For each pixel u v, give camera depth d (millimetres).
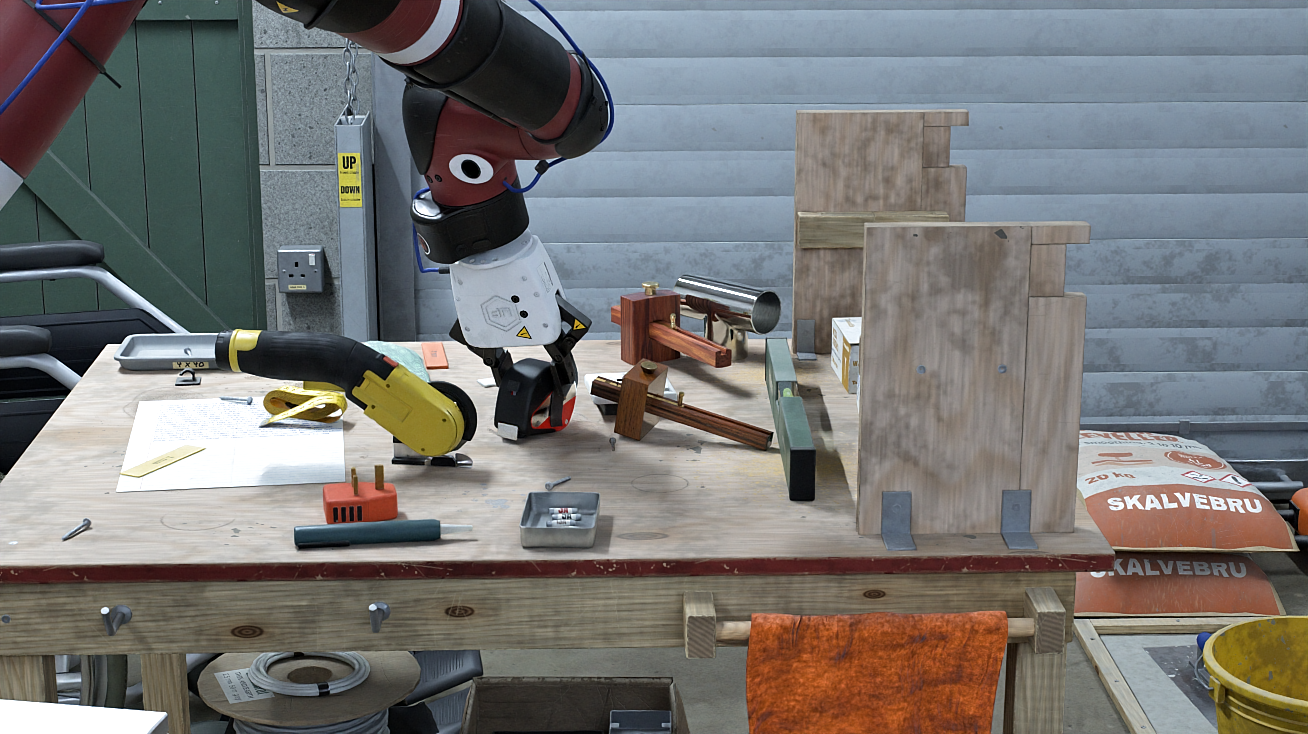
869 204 2492
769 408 2327
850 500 2045
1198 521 3855
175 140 4475
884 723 1894
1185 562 3911
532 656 3727
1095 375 4405
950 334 1909
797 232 2493
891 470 1941
